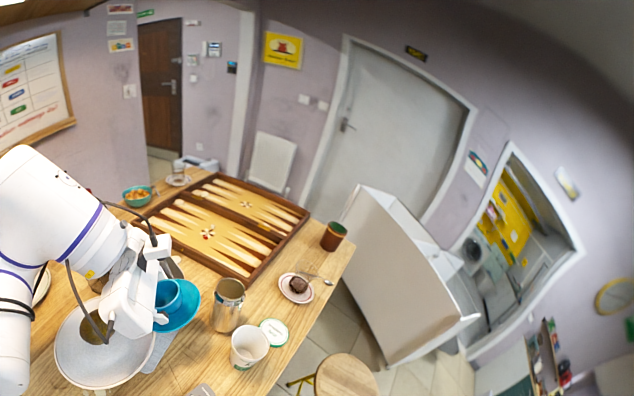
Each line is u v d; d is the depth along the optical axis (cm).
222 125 155.7
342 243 68.0
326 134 109.5
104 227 25.4
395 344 110.2
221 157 188.6
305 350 135.8
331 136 111.1
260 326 53.5
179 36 63.4
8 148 52.6
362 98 61.0
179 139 193.2
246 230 66.6
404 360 109.5
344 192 146.6
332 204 163.6
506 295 103.3
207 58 89.1
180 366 50.7
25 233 21.2
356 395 78.3
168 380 49.6
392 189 112.0
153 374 50.0
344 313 147.0
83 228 23.6
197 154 200.5
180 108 156.5
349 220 117.6
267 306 56.6
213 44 68.1
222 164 195.2
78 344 50.3
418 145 60.7
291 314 55.9
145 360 45.8
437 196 78.8
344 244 67.9
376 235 101.7
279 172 159.5
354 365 82.7
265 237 65.4
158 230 66.1
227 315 46.3
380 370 131.3
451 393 124.4
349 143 107.4
